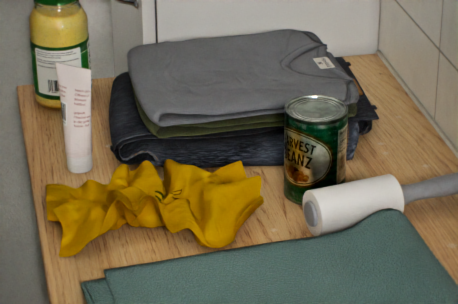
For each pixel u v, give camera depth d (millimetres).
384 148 1657
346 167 1613
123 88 1724
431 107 1730
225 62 1681
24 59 2290
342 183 1477
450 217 1506
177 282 1350
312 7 1880
